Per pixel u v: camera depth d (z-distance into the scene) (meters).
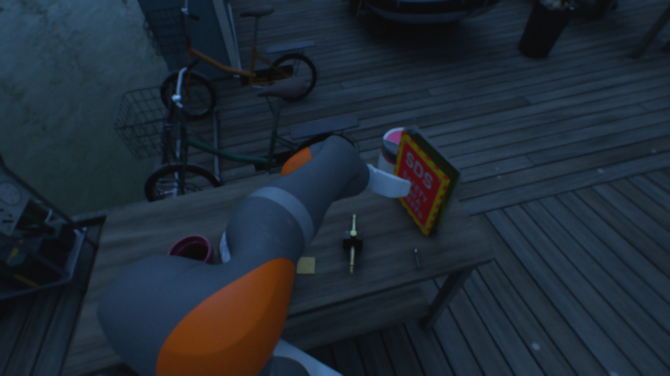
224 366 0.303
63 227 1.932
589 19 4.066
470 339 1.684
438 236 1.121
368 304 1.594
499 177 2.418
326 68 3.643
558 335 1.679
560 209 2.196
